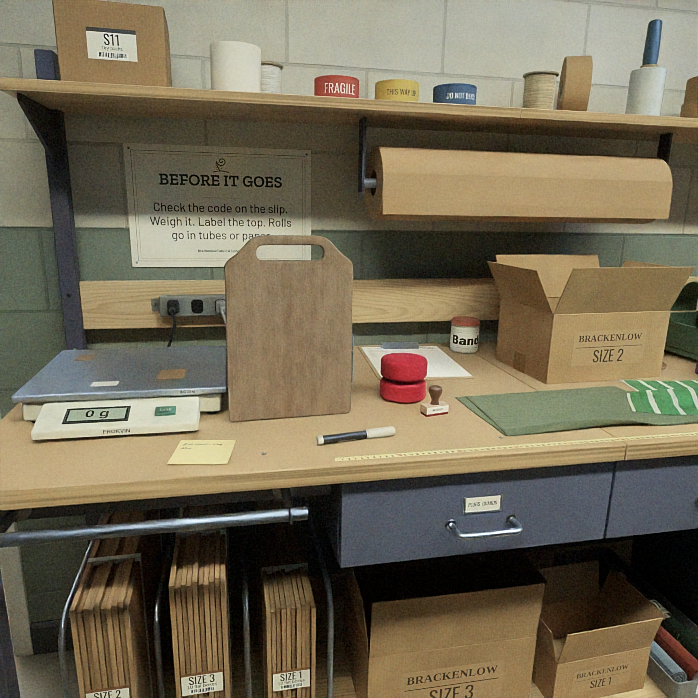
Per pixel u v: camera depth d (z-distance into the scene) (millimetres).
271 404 1028
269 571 1136
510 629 1227
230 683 1093
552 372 1273
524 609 1216
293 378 1027
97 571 1036
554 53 1532
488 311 1630
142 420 951
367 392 1200
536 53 1522
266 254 1507
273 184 1466
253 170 1448
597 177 1376
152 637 1197
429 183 1291
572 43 1535
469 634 1210
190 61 1360
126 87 1095
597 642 1273
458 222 1597
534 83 1340
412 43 1452
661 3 1557
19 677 1572
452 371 1350
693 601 1556
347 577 1372
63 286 1366
